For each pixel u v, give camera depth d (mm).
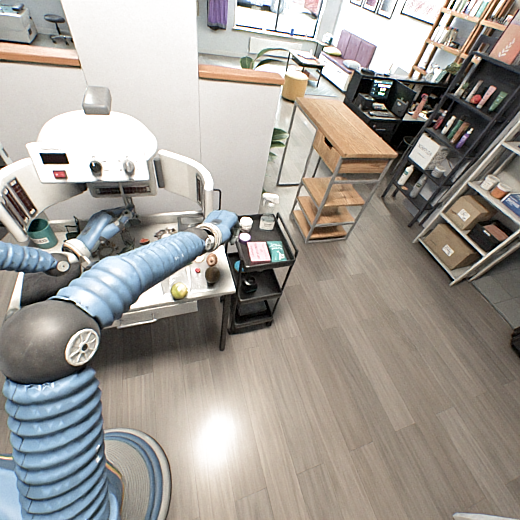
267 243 1417
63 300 368
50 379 316
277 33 6471
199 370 1712
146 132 930
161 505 1199
